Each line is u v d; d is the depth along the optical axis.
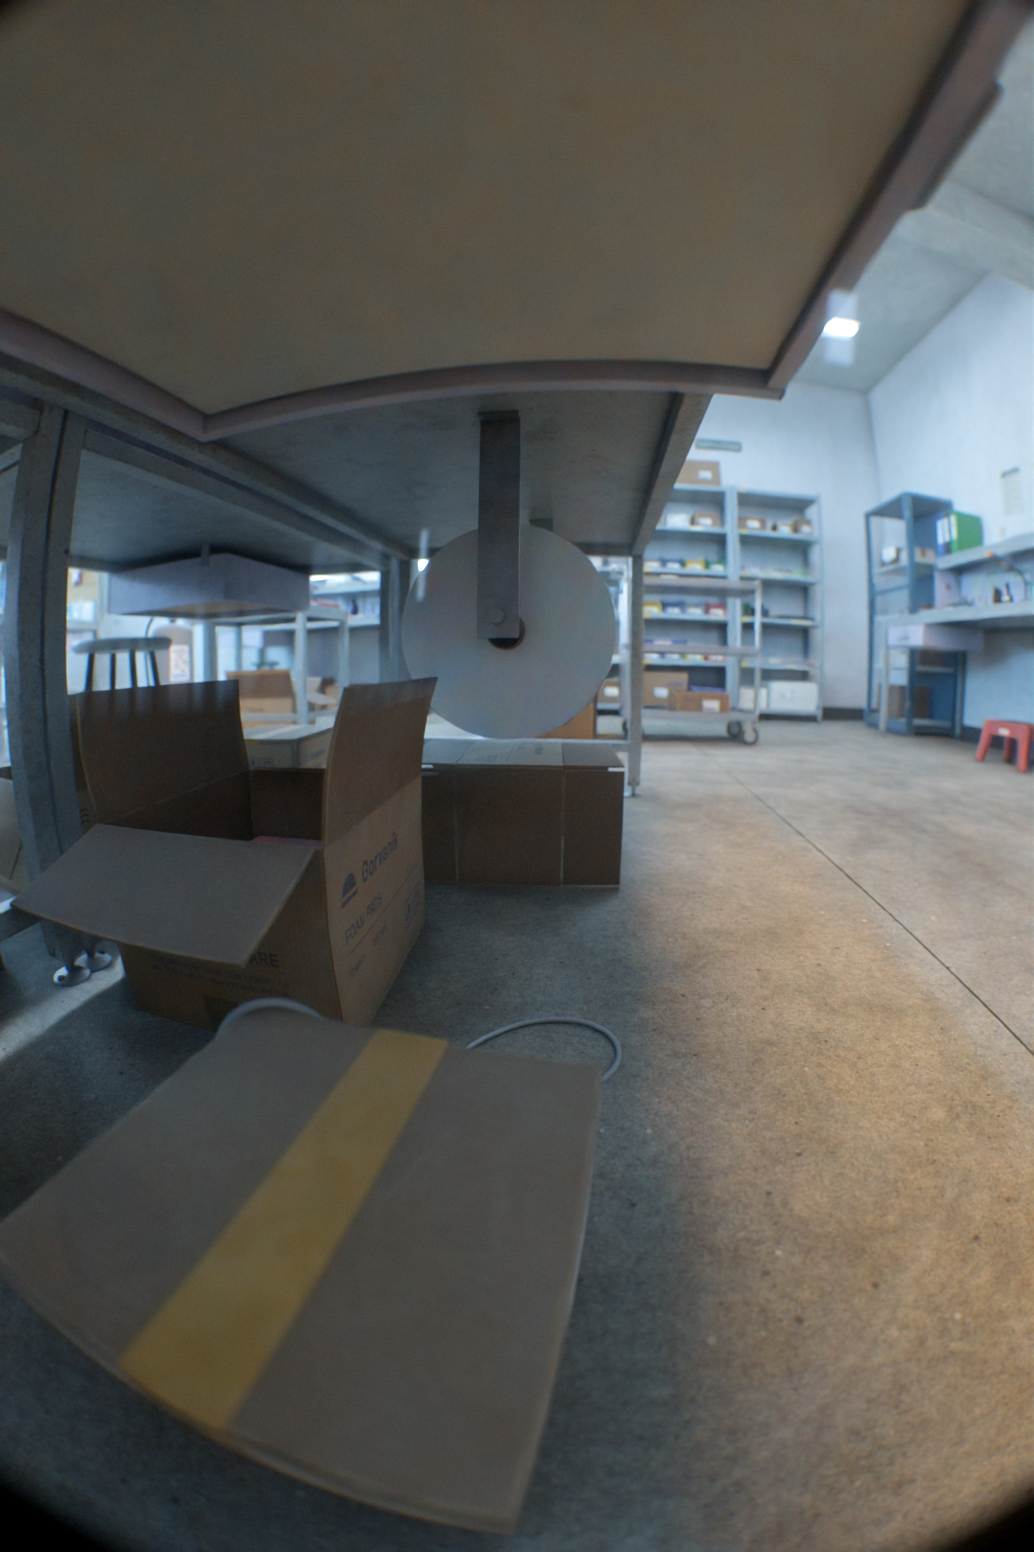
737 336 0.278
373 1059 0.295
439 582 0.855
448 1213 0.187
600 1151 0.400
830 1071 0.467
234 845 0.477
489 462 0.749
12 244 0.105
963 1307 0.155
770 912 0.875
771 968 0.695
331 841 0.497
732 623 4.175
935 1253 0.215
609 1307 0.241
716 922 0.852
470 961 0.745
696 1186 0.349
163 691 0.641
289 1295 0.130
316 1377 0.095
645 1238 0.301
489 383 0.354
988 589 2.761
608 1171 0.376
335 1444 0.067
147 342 0.240
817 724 4.073
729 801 1.660
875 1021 0.537
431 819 1.006
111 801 0.531
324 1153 0.215
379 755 0.609
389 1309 0.133
